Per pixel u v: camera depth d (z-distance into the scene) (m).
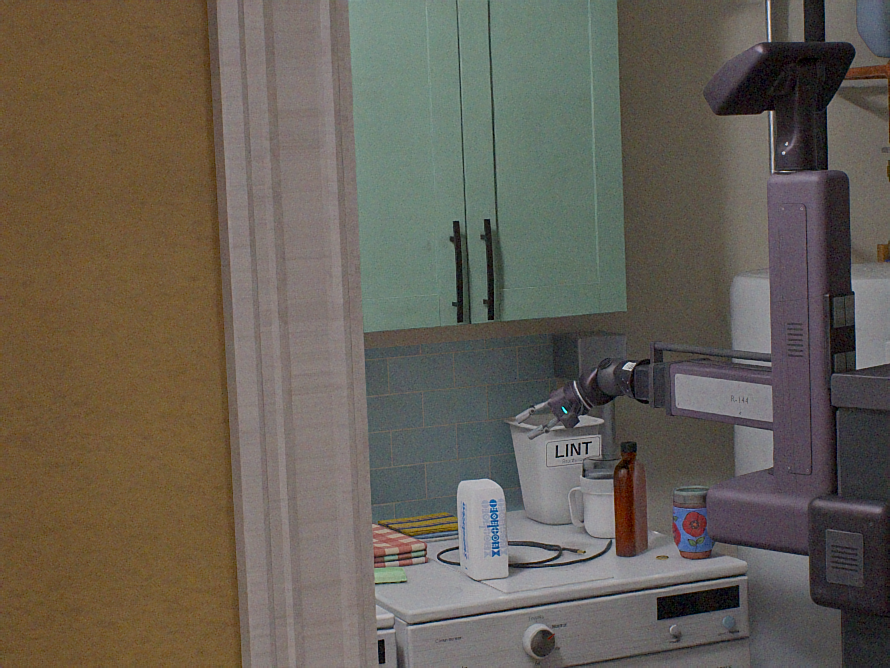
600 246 3.770
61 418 1.165
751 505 2.871
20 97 1.141
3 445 1.152
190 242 1.191
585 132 3.747
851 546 2.723
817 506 2.764
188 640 1.209
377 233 3.581
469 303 3.666
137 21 1.167
